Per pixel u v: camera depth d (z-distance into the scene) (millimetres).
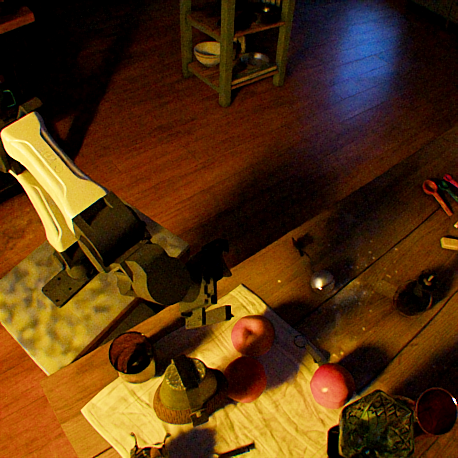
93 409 635
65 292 828
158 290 437
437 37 3572
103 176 2104
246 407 649
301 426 628
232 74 2523
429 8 3721
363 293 794
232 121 2426
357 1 4013
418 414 627
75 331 783
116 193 2028
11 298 822
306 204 2010
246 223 1923
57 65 2886
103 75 2767
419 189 990
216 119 2435
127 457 587
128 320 1253
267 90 2663
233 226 1910
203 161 2190
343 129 2417
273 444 609
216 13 2357
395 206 948
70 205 475
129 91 2626
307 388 671
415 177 1018
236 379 606
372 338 731
